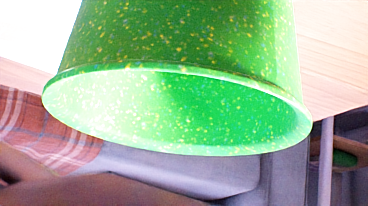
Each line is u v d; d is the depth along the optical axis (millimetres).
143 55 205
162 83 279
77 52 219
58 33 434
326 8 386
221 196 2378
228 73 202
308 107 533
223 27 211
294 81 224
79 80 255
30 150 2068
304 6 386
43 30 432
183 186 2304
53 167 2226
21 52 482
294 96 221
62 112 250
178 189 2349
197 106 278
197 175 2197
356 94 498
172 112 278
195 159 2183
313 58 449
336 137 2523
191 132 276
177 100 279
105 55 210
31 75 531
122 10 216
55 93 234
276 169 2308
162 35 207
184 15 210
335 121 2921
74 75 211
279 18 226
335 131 2990
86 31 221
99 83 265
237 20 214
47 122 1974
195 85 280
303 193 2339
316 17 397
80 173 2316
